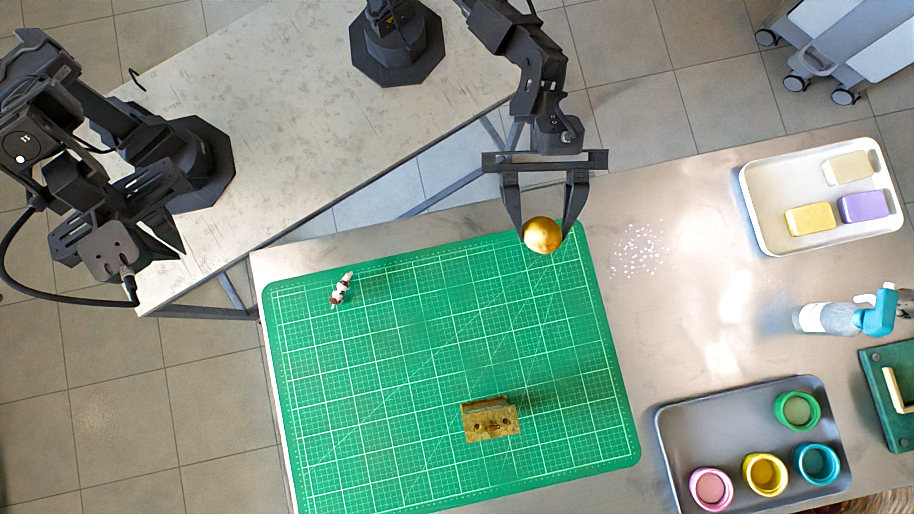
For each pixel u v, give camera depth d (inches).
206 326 72.06
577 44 77.47
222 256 43.39
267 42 45.92
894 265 38.18
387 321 37.60
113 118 34.75
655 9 78.19
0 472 69.55
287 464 36.41
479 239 38.38
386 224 38.67
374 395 36.91
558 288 37.89
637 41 77.51
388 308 37.73
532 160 75.12
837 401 36.90
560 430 36.57
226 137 44.40
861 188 38.85
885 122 75.76
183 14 78.24
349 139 44.72
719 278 38.08
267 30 46.07
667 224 38.62
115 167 44.43
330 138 44.73
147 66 77.15
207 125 44.54
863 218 37.61
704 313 37.75
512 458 36.33
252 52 45.79
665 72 76.86
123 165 44.45
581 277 38.00
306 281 38.00
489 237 38.40
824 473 35.49
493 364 37.18
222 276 65.02
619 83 76.64
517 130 57.24
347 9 46.32
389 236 38.55
